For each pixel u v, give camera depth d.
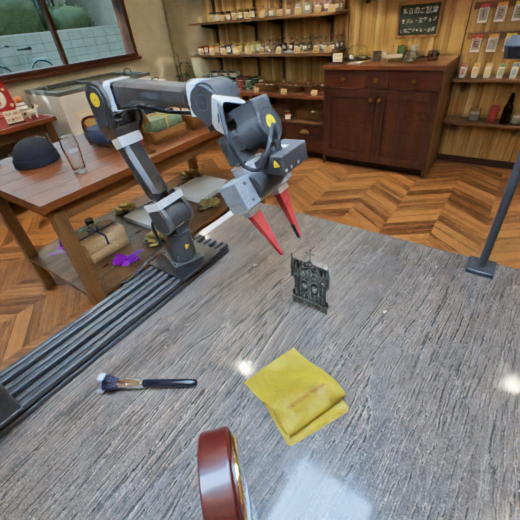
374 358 0.643
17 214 2.992
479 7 2.481
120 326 0.723
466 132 2.946
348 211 2.555
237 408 0.585
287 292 0.811
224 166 3.498
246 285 0.844
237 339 0.708
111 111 0.686
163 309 0.799
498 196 2.556
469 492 0.461
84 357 0.666
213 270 0.903
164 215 0.778
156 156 1.629
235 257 0.942
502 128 2.786
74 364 0.653
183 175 2.684
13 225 1.830
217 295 0.823
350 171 3.142
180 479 0.502
